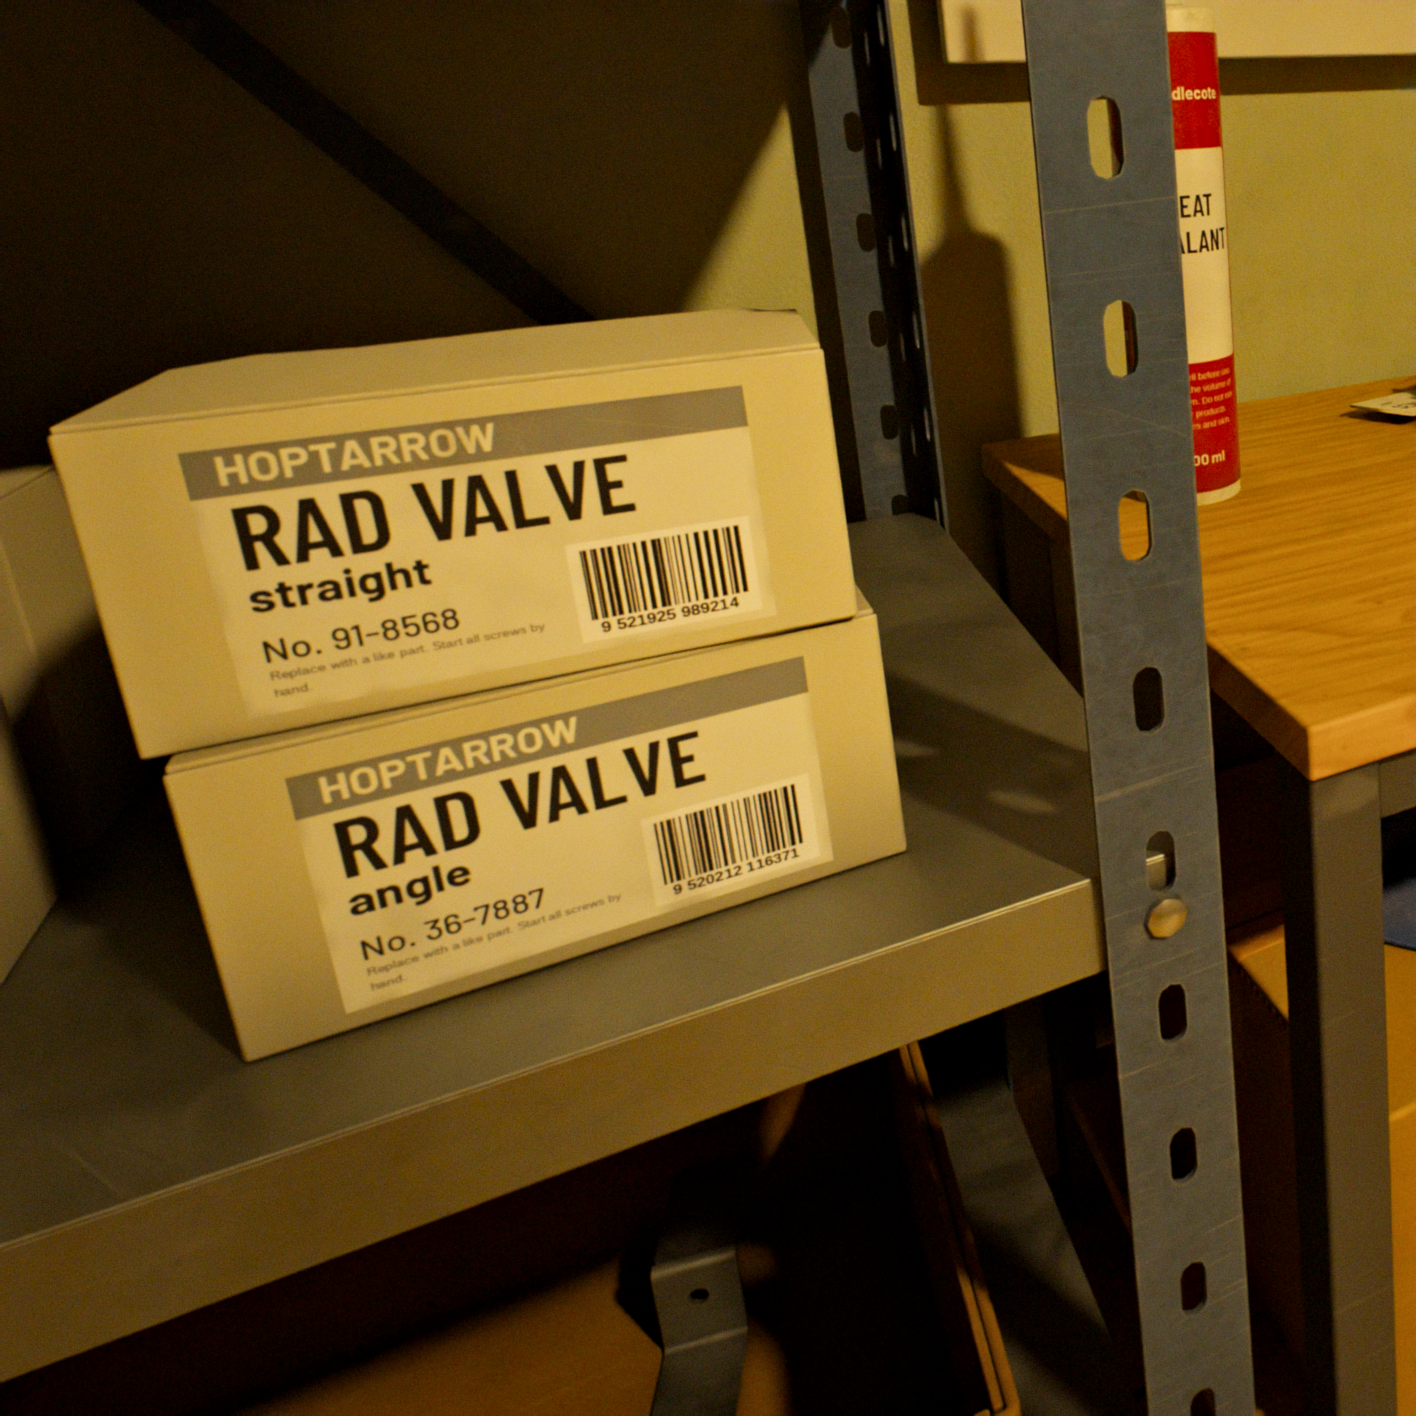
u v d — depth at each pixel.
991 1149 0.683
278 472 0.274
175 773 0.272
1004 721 0.437
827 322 0.658
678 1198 0.600
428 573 0.291
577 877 0.317
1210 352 0.555
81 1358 0.523
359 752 0.288
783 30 0.622
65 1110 0.277
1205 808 0.355
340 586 0.284
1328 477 0.603
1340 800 0.378
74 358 0.517
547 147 0.583
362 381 0.293
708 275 0.626
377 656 0.290
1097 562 0.324
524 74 0.573
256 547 0.275
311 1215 0.268
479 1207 0.585
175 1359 0.539
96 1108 0.277
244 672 0.279
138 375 0.528
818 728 0.342
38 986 0.318
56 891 0.354
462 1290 0.588
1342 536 0.521
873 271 0.641
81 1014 0.307
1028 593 0.692
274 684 0.282
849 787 0.349
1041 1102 0.806
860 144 0.649
